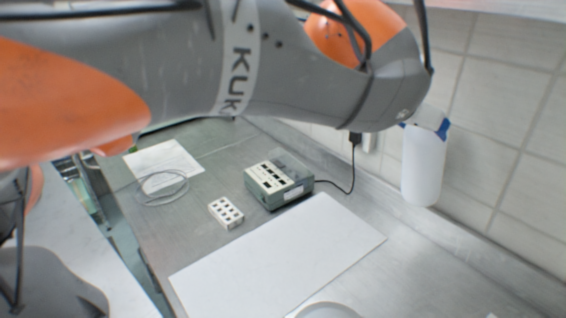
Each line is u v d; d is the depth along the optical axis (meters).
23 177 0.461
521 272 0.704
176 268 0.828
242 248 0.870
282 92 0.320
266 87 0.311
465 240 0.786
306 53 0.308
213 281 0.789
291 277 0.789
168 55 0.249
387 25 0.363
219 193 1.071
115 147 0.872
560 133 0.577
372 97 0.343
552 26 0.534
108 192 2.547
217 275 0.802
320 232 0.907
